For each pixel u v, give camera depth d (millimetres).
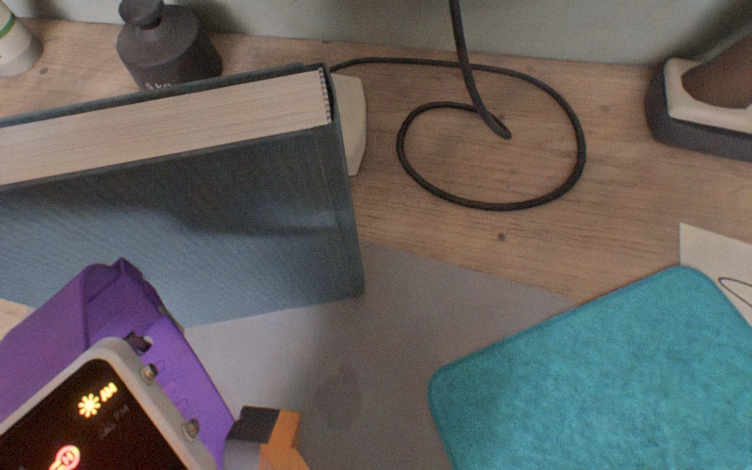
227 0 495
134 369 92
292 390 311
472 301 332
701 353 299
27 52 529
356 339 325
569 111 416
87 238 170
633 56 441
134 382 90
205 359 328
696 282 324
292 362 321
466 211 377
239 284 260
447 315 328
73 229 162
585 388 292
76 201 144
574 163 392
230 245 202
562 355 304
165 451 88
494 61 469
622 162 388
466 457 278
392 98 455
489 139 415
